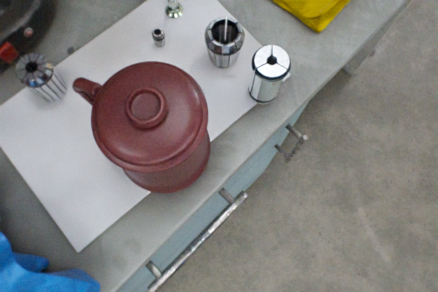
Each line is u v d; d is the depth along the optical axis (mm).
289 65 337
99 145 269
